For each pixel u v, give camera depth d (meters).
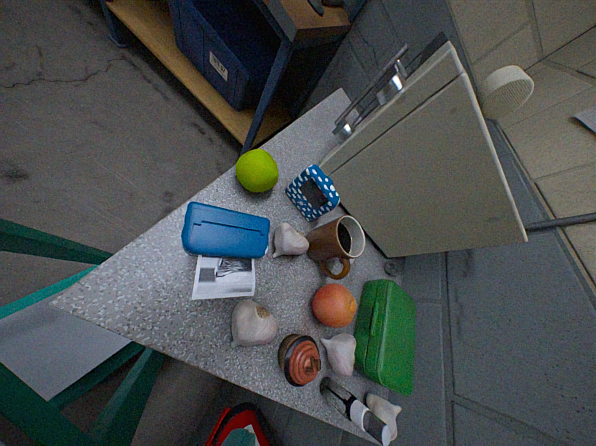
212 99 1.054
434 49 0.271
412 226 0.366
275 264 0.283
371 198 0.361
